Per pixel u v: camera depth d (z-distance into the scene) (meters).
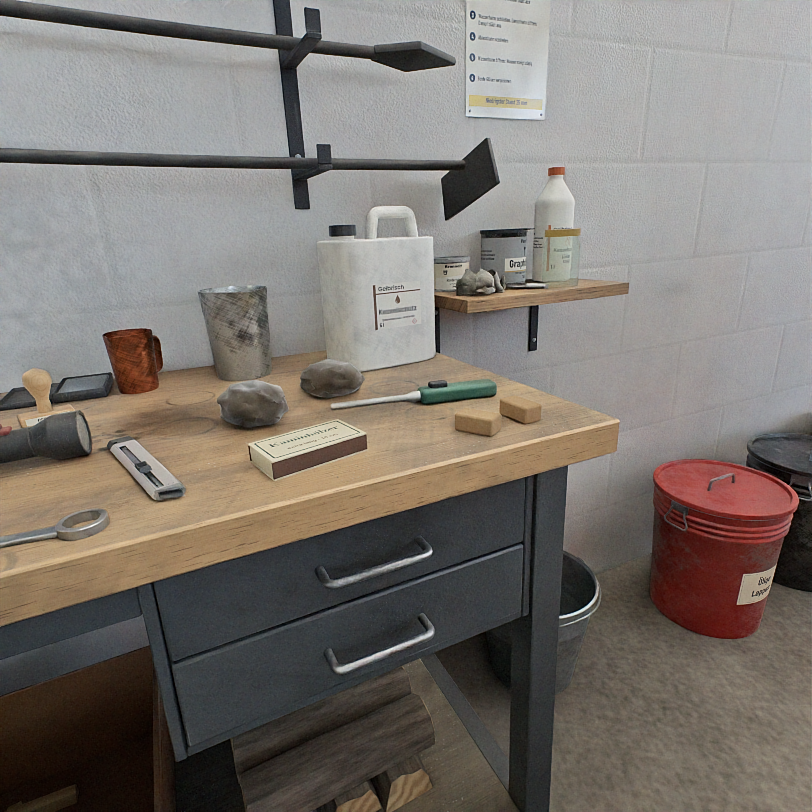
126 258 0.924
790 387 1.932
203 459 0.580
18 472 0.569
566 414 0.668
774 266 1.703
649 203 1.407
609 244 1.387
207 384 0.880
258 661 0.562
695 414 1.740
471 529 0.643
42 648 1.044
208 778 0.943
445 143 1.118
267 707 0.583
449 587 0.654
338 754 0.855
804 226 1.711
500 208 1.217
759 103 1.478
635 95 1.294
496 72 1.122
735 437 1.872
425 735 0.906
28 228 0.857
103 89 0.851
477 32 1.082
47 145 0.840
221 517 0.459
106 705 0.970
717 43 1.358
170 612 0.504
